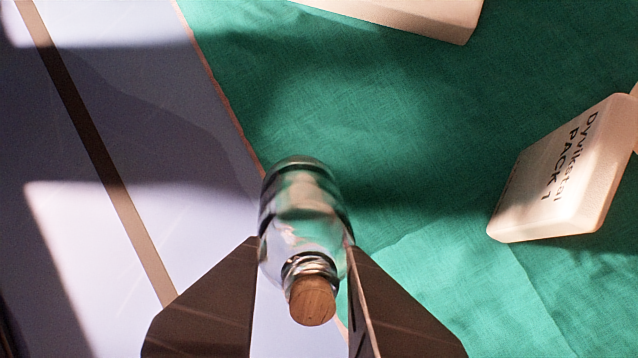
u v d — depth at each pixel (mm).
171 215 327
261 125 334
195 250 323
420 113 329
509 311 306
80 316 319
